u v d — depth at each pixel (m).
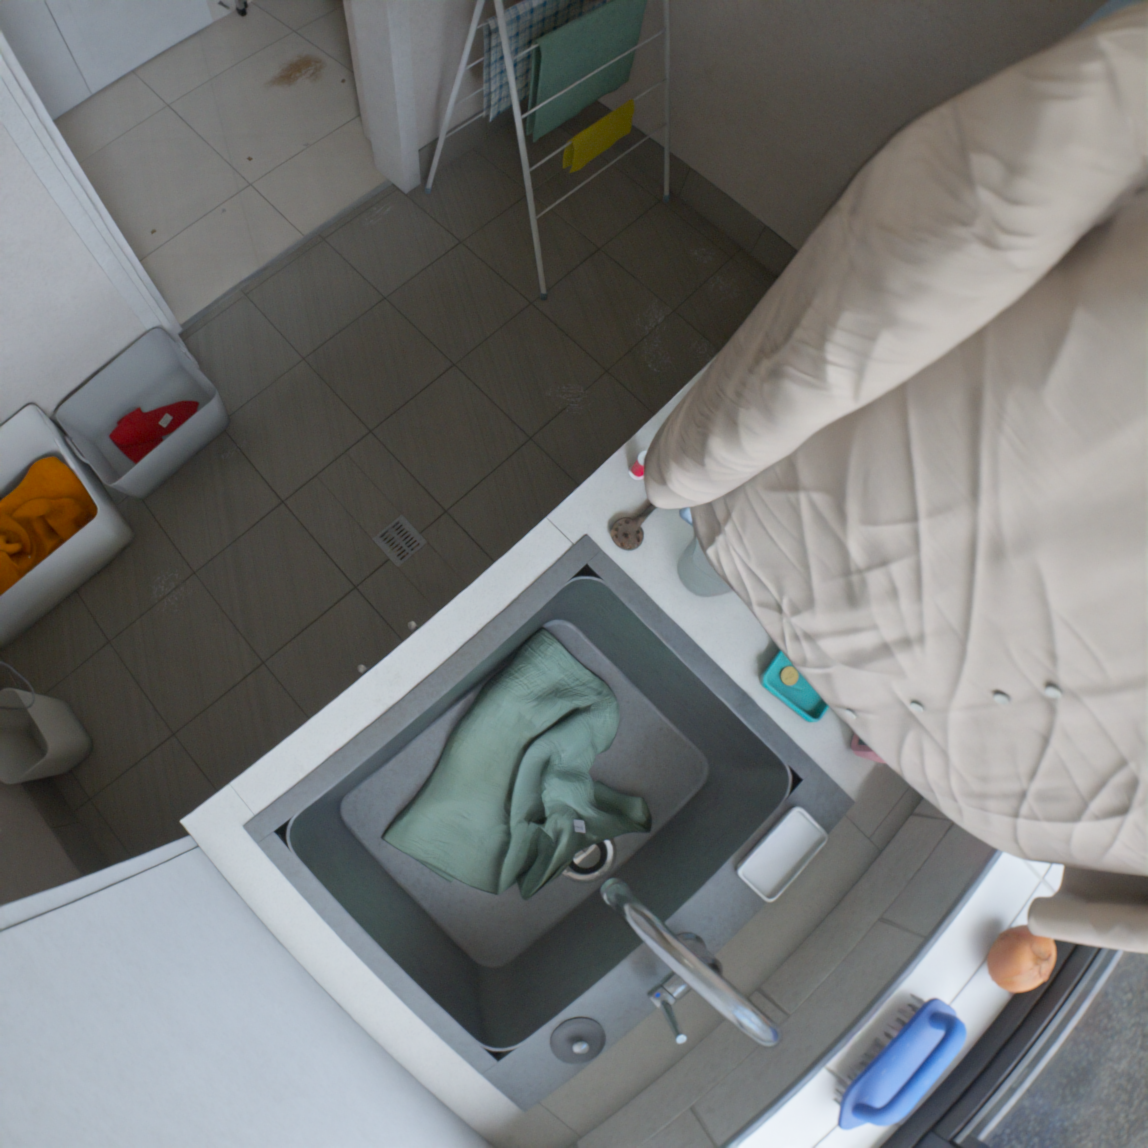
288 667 1.719
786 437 0.380
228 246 2.262
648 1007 0.664
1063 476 0.241
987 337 0.256
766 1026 0.398
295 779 0.807
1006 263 0.210
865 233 0.274
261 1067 0.465
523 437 1.958
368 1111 0.509
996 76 0.191
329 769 0.810
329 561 1.832
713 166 2.079
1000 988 0.465
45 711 1.508
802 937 0.686
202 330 2.133
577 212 2.273
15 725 1.579
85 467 1.842
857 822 0.744
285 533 1.866
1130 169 0.166
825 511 0.423
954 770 0.443
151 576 1.822
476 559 1.823
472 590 0.903
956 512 0.313
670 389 2.003
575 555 0.915
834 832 0.742
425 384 2.033
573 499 0.948
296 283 2.191
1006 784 0.388
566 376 2.030
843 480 0.392
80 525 1.786
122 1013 0.400
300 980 0.673
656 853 0.912
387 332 2.107
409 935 0.815
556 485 1.898
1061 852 0.382
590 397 2.001
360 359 2.073
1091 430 0.217
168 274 2.227
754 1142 0.429
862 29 1.372
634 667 1.026
